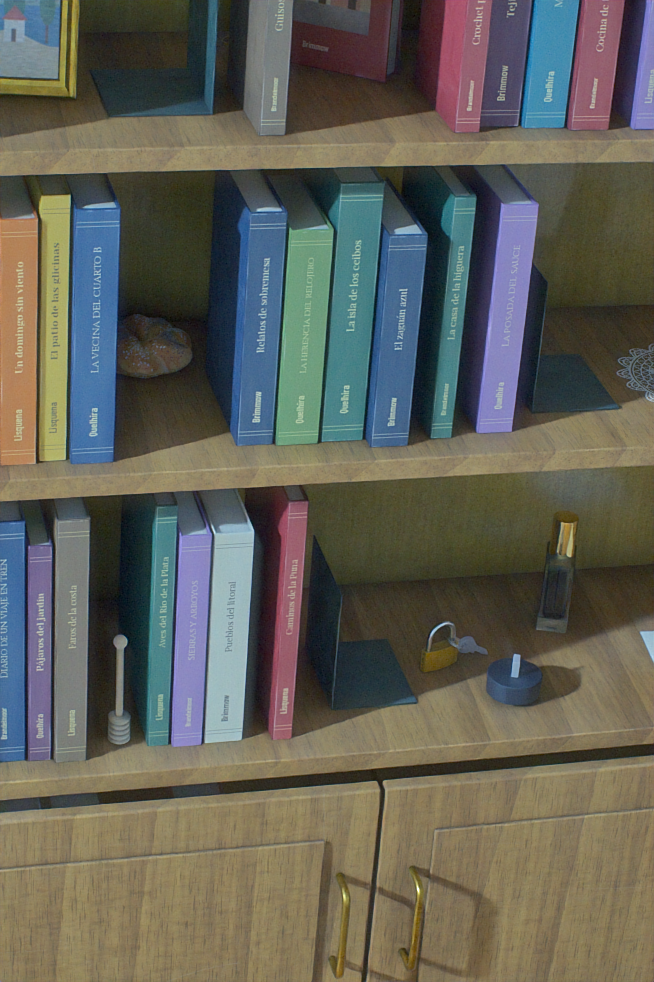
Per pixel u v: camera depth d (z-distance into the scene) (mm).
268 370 1847
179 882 2009
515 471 1910
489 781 2041
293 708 2017
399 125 1770
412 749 2033
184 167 1702
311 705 2081
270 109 1717
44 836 1953
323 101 1807
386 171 2059
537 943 2151
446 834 2055
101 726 2028
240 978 2084
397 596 2260
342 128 1754
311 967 2097
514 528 2289
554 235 2133
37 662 1924
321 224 1810
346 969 2115
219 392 1934
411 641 2189
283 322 1830
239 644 1971
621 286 2178
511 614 2245
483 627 2220
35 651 1918
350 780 2401
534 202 1836
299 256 1799
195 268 2062
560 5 1738
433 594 2268
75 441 1819
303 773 2016
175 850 1995
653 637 2223
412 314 1837
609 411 1982
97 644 2145
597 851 2110
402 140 1740
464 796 2043
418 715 2079
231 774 1998
